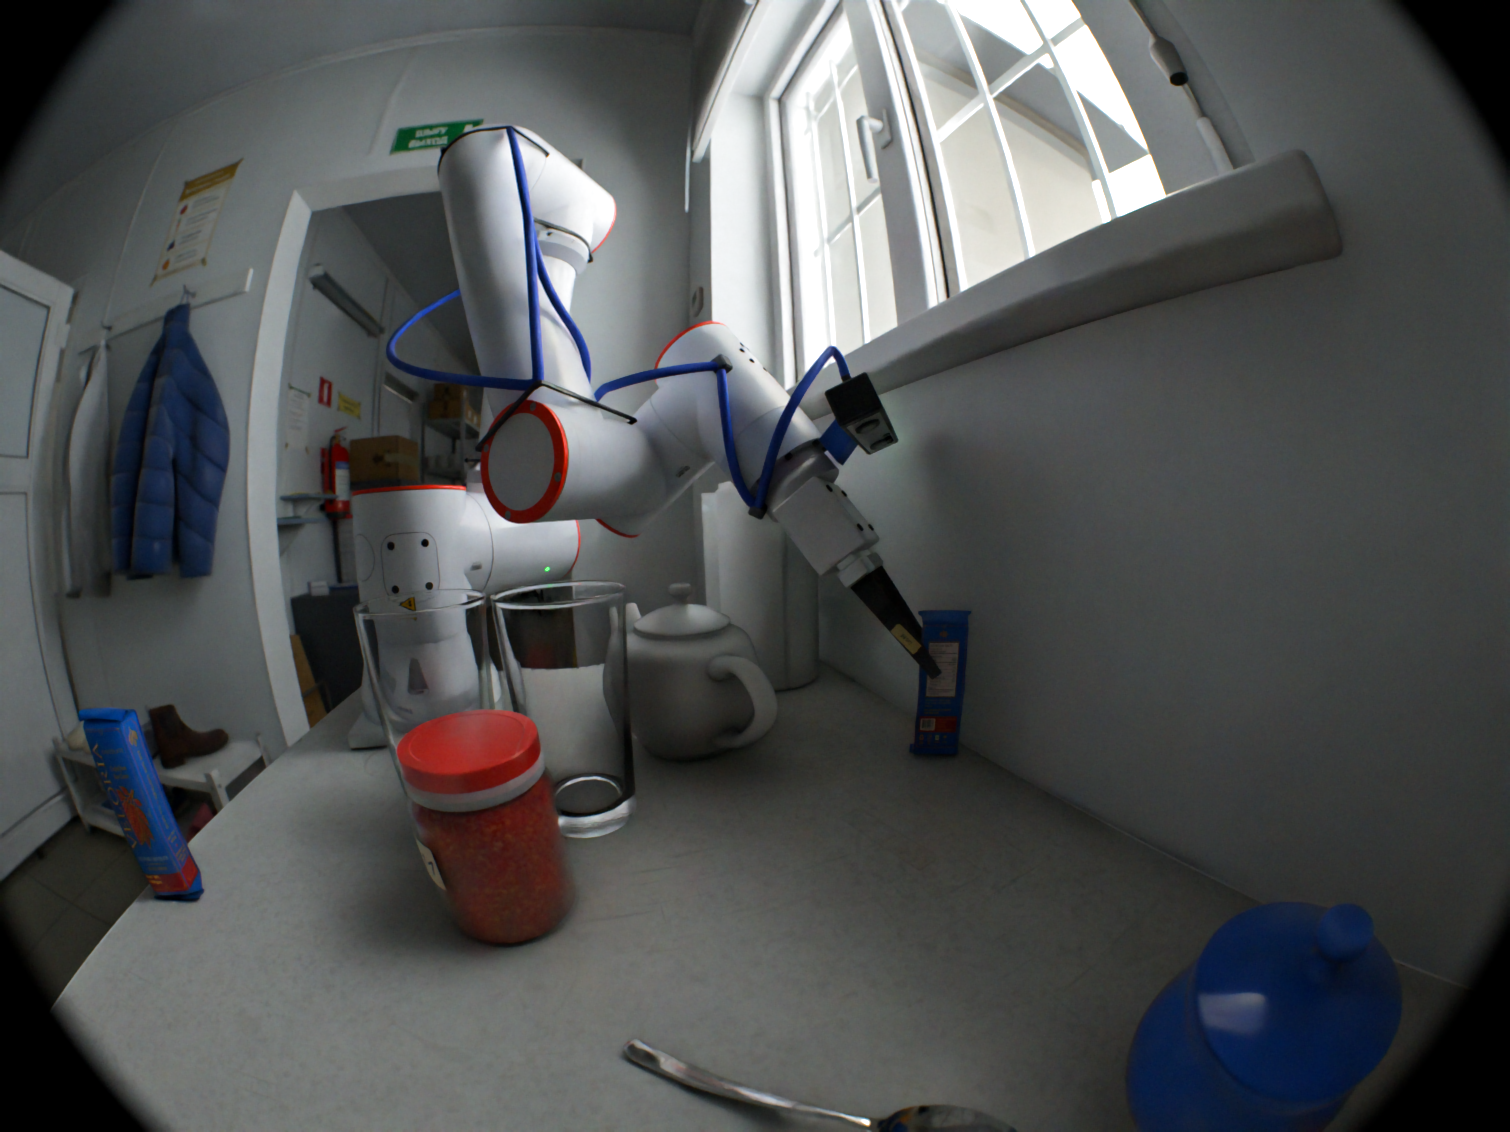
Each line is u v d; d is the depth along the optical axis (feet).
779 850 0.780
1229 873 0.433
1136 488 0.687
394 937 0.452
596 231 1.636
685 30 3.591
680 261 4.032
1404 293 0.169
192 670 2.550
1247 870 0.403
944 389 1.165
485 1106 0.233
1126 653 0.714
